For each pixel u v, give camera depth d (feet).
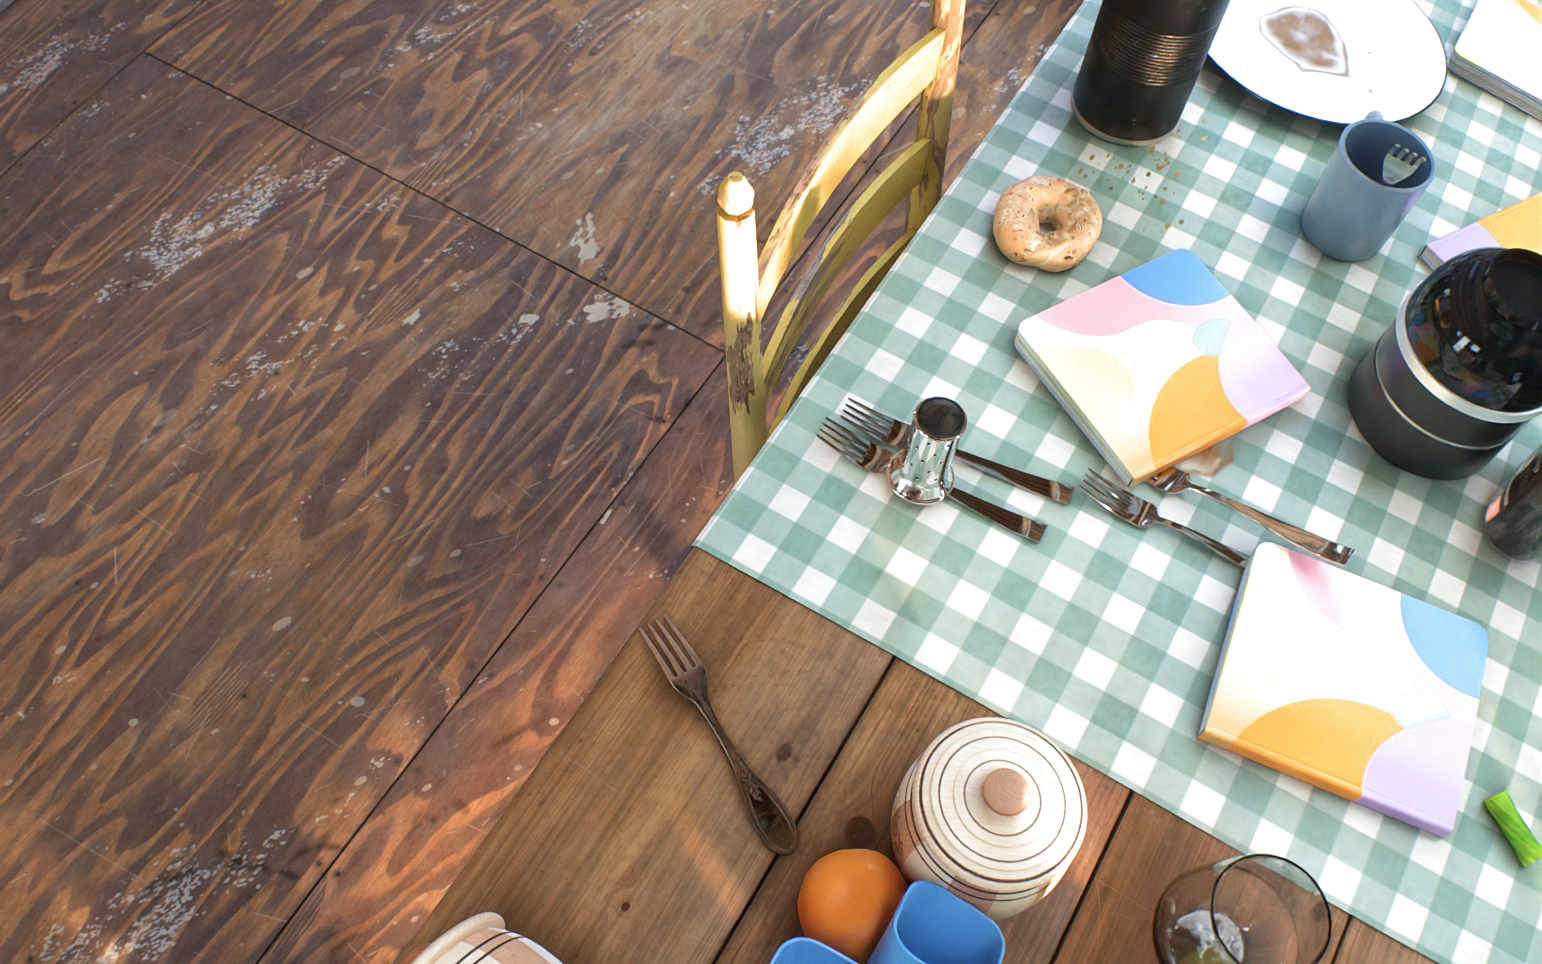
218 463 5.856
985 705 2.845
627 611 5.588
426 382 6.121
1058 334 3.275
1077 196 3.464
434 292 6.382
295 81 7.048
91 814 5.052
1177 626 2.961
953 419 2.855
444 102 7.013
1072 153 3.673
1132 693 2.875
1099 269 3.469
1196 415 3.183
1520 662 2.953
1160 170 3.656
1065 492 3.103
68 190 6.613
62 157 6.726
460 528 5.749
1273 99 3.728
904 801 2.470
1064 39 3.904
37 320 6.202
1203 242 3.532
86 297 6.279
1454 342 2.846
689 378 6.202
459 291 6.392
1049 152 3.671
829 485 3.102
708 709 2.788
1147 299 3.343
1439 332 2.875
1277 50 3.913
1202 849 2.714
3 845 4.965
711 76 7.201
